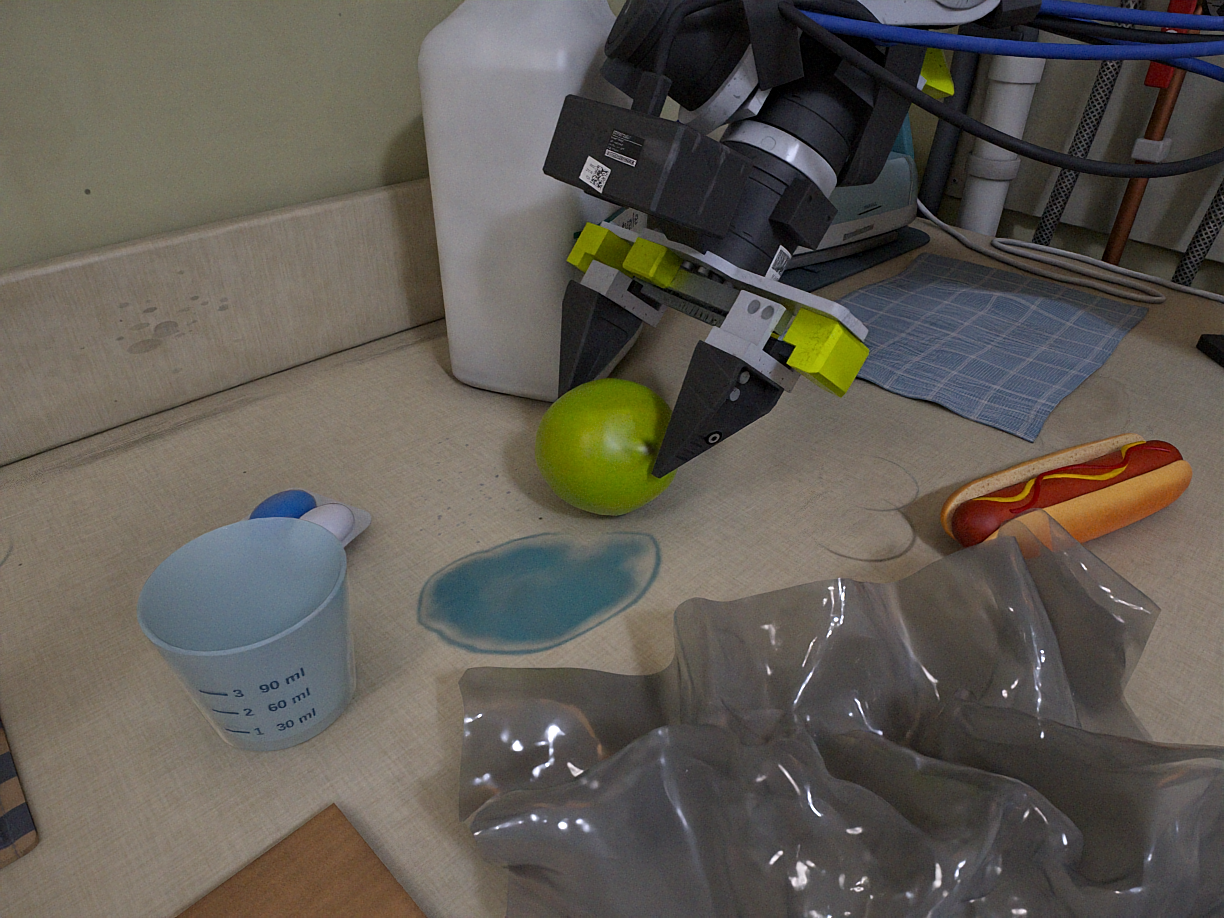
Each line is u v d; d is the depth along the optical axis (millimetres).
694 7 284
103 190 400
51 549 349
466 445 425
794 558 351
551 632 312
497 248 416
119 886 223
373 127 489
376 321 529
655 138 266
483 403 466
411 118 504
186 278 431
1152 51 286
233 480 397
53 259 390
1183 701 284
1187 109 645
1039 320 577
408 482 397
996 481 355
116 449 420
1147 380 502
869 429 446
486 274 427
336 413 454
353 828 235
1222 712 279
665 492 393
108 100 384
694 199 278
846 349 303
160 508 376
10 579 332
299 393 474
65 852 231
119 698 280
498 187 397
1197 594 332
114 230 411
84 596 324
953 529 343
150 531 362
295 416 451
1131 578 341
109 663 294
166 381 447
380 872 224
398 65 483
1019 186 773
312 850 229
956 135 772
